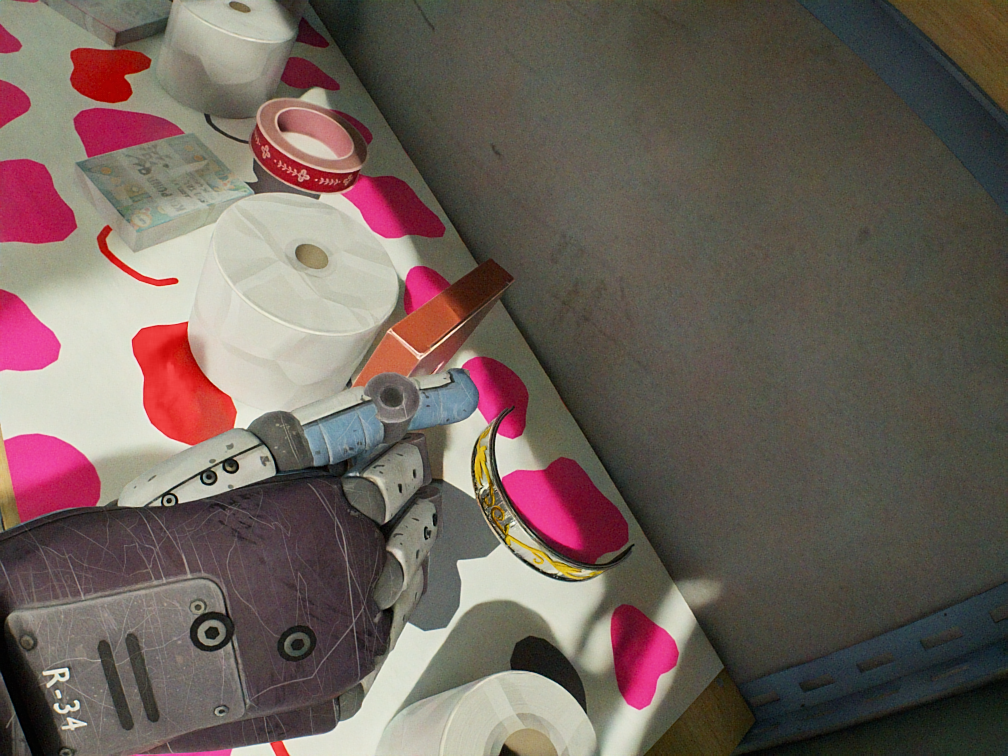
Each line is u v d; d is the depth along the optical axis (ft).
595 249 1.573
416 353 0.699
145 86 1.468
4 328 0.917
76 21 1.440
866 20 0.971
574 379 1.694
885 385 1.113
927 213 1.002
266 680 0.360
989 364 0.962
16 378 0.887
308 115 1.682
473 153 1.833
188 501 0.363
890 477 1.128
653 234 1.443
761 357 1.299
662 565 1.511
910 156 1.003
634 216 1.472
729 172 1.278
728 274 1.323
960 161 0.912
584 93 1.510
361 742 0.884
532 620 1.203
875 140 1.045
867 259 1.101
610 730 1.141
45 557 0.297
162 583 0.323
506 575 1.234
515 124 1.694
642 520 1.600
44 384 0.913
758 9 1.150
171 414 1.027
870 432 1.148
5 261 0.980
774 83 1.164
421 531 0.492
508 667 1.109
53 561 0.298
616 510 1.536
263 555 0.354
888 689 1.102
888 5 0.871
